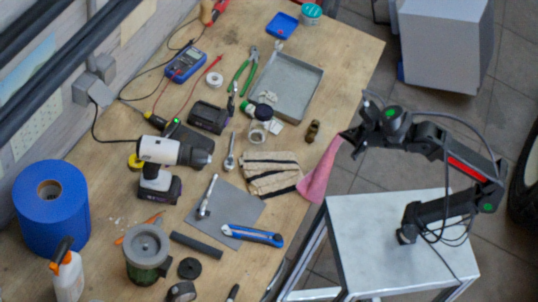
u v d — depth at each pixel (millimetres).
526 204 2309
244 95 1946
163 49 2082
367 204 1723
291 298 2290
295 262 2060
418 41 2944
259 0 2250
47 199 1573
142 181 1666
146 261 1406
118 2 1292
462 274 1558
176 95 1948
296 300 2297
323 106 1914
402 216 1575
